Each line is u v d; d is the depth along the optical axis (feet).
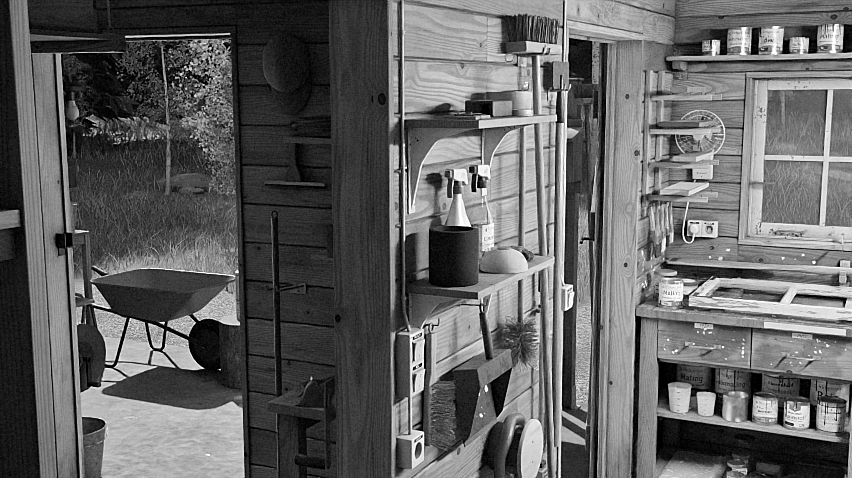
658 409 14.424
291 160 11.303
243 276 11.908
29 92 2.985
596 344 14.349
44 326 3.094
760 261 15.011
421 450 7.734
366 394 7.559
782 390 14.279
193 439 17.113
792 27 14.376
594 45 56.962
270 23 11.269
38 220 3.046
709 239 15.299
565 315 18.432
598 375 15.170
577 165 17.653
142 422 17.999
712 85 14.968
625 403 14.181
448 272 7.448
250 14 11.370
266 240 11.711
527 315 9.435
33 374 3.072
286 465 10.349
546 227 10.452
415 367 7.545
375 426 7.563
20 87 2.955
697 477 14.515
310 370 11.691
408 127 7.353
